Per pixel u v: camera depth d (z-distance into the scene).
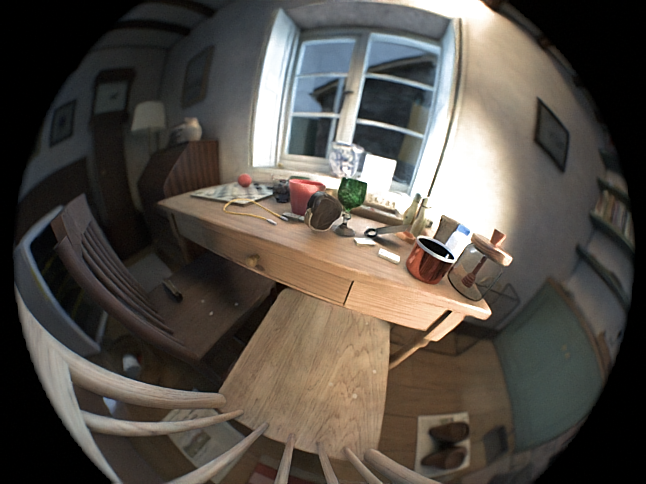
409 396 0.564
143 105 0.433
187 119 0.557
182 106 0.651
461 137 0.419
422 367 0.709
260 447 0.313
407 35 0.287
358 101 0.665
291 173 0.765
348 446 0.179
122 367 0.261
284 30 0.334
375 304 0.327
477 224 0.570
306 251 0.279
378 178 0.681
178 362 0.497
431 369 0.692
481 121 0.333
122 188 0.682
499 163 0.386
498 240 0.182
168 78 0.498
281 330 0.412
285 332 0.409
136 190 0.932
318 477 0.231
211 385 0.479
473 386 0.537
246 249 0.374
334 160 0.718
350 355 0.378
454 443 0.269
